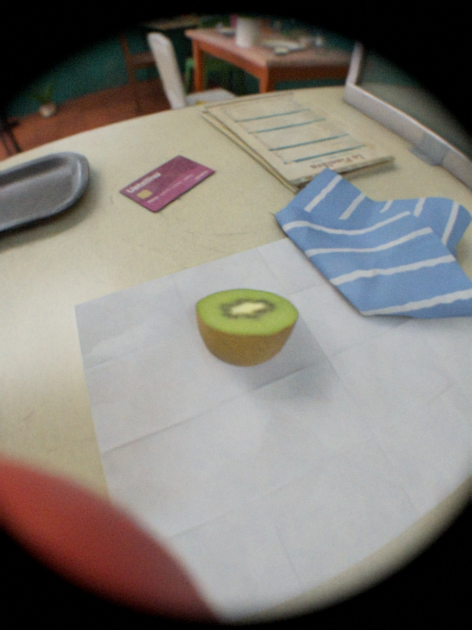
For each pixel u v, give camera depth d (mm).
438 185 274
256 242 223
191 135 315
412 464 138
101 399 157
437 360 169
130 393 159
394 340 176
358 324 183
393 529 121
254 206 246
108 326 182
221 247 220
